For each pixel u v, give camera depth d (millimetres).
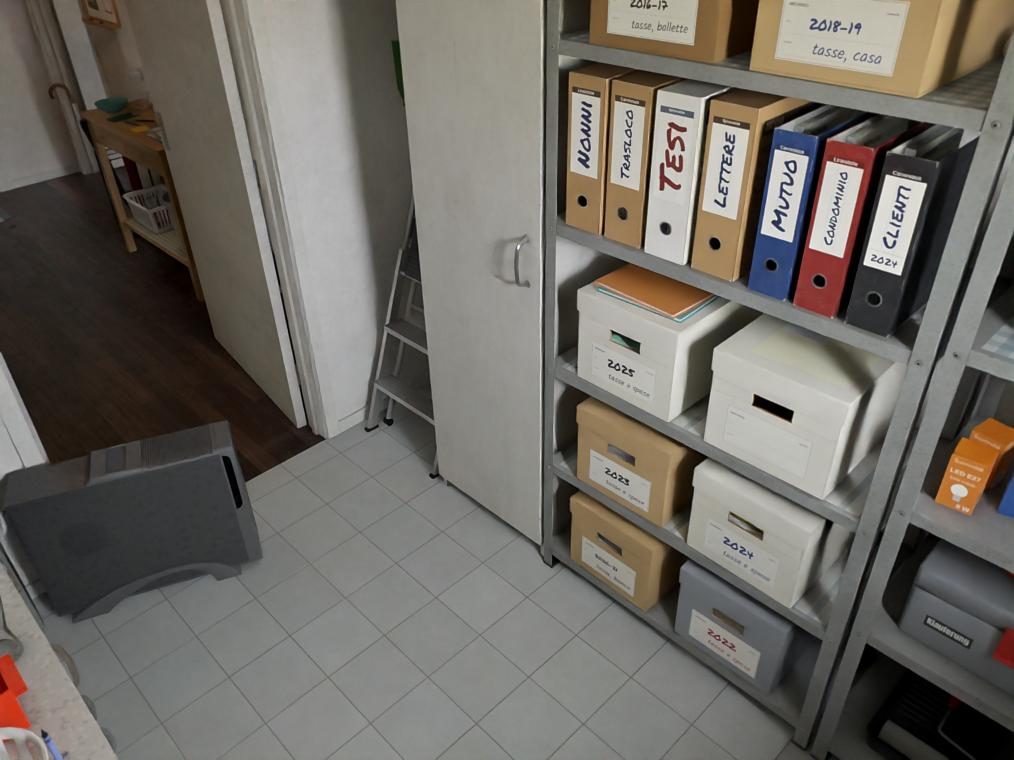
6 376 2230
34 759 1128
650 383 1908
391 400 3175
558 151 1883
